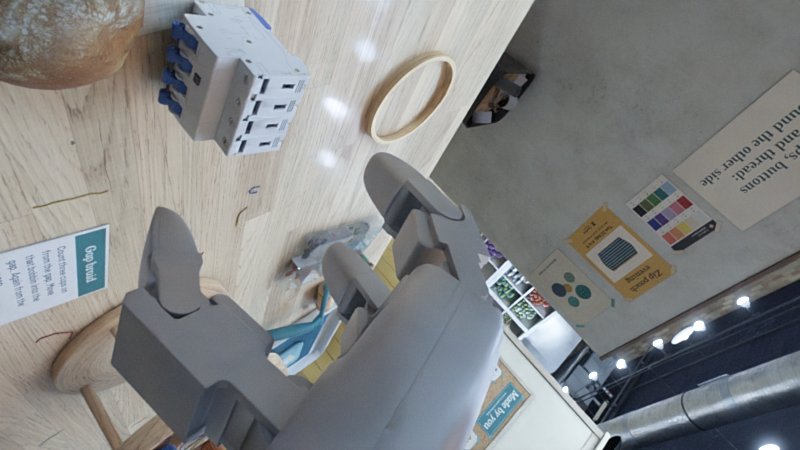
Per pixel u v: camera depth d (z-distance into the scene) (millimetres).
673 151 1795
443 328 120
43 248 385
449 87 653
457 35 580
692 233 1862
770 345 6763
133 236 456
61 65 222
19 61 212
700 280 1914
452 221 175
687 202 1831
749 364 6747
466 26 578
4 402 528
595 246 2198
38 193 344
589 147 2030
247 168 498
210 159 446
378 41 481
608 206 2075
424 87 629
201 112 306
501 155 2378
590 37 1847
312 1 379
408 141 733
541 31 1977
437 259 164
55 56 216
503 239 2591
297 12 378
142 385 124
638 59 1756
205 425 124
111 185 386
